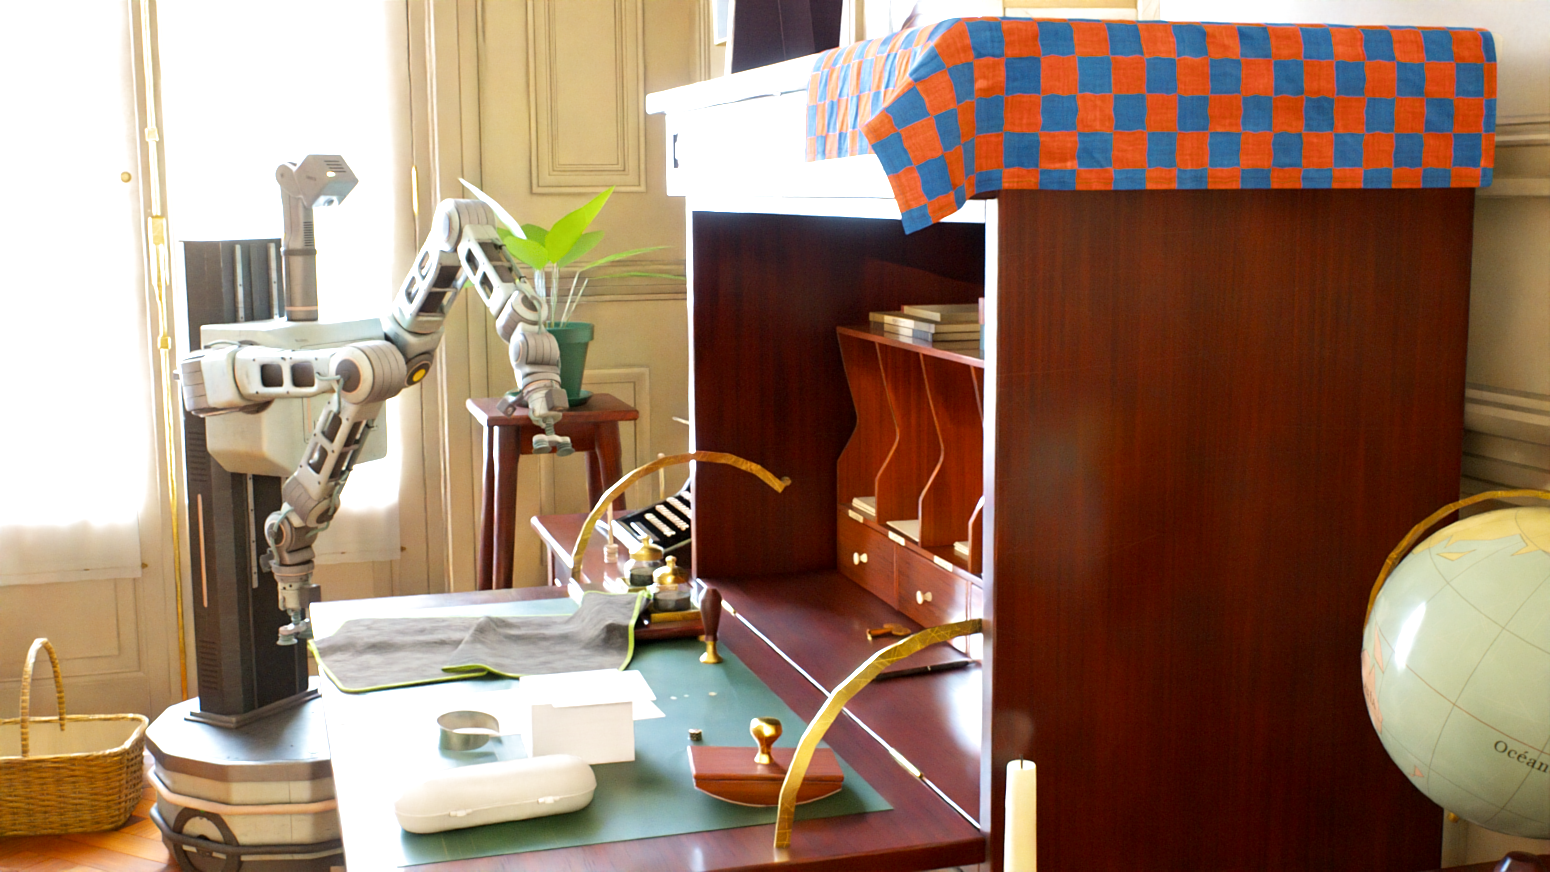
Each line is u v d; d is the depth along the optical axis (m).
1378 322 1.371
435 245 3.202
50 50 3.677
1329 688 1.405
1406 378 1.385
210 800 3.095
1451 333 1.392
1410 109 1.317
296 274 3.149
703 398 2.191
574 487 4.096
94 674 3.893
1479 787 1.048
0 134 3.667
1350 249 1.354
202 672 3.273
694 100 1.929
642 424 4.110
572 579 2.101
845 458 2.230
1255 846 1.405
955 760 1.513
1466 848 1.514
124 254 3.786
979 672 1.785
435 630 1.925
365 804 1.416
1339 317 1.360
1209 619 1.363
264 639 3.308
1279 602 1.380
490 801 1.351
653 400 4.122
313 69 3.831
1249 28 1.279
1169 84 1.256
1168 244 1.308
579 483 4.098
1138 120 1.250
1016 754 1.330
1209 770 1.382
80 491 3.817
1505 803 1.045
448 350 3.949
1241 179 1.283
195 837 3.126
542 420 2.963
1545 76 1.377
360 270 3.921
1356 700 1.414
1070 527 1.317
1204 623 1.362
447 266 3.223
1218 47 1.268
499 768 1.375
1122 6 1.381
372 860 1.297
